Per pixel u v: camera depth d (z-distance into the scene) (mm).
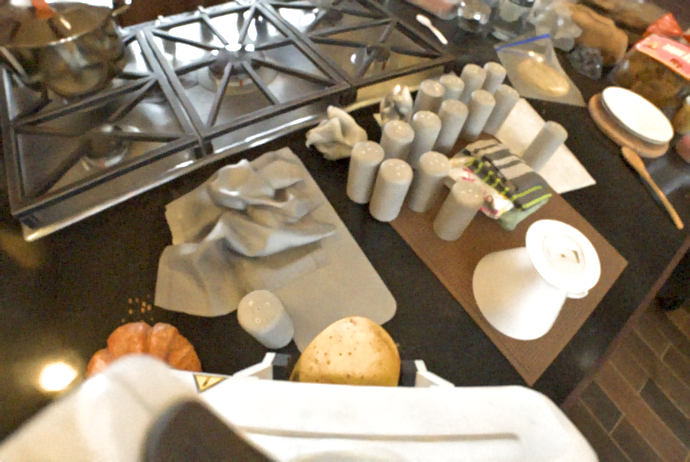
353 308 449
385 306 455
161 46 721
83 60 504
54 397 346
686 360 1435
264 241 457
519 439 125
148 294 427
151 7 1672
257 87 616
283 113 585
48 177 448
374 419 136
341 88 621
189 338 406
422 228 529
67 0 495
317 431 127
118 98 614
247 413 134
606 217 599
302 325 429
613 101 774
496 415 139
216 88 648
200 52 718
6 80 554
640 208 628
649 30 881
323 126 563
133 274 439
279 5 794
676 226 615
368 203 546
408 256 504
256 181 489
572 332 463
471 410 143
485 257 505
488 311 456
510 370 429
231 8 758
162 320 412
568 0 1050
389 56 732
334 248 492
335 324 204
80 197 487
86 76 524
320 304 446
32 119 507
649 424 1260
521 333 443
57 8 478
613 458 1178
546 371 432
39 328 383
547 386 421
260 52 687
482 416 139
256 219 476
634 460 1180
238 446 55
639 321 1523
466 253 514
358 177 490
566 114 766
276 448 119
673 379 1377
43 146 532
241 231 465
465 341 445
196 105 621
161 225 483
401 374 200
